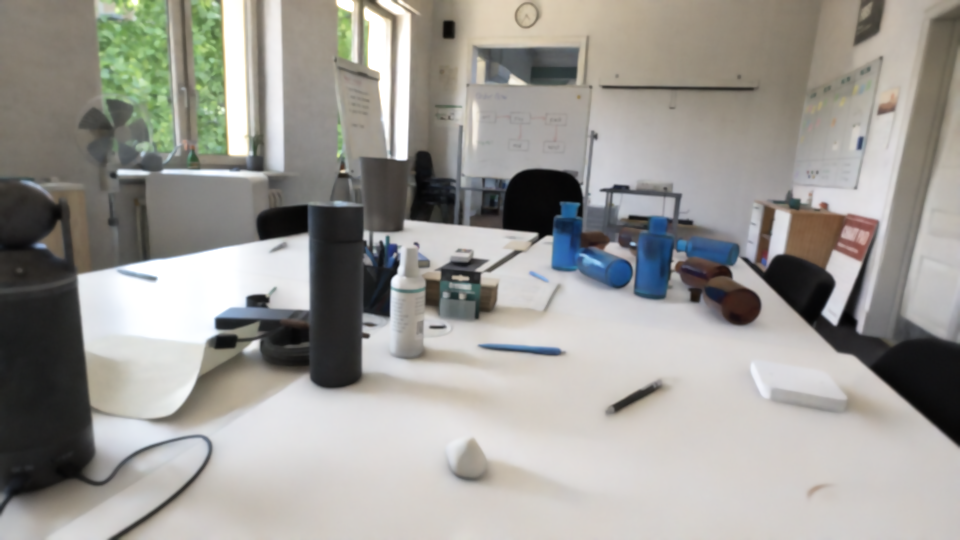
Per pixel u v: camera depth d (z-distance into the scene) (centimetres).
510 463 49.4
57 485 44.7
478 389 64.9
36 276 41.4
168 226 264.4
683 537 40.9
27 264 41.7
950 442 58.8
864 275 354.3
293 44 433.7
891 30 358.4
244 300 101.1
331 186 507.8
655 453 52.7
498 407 60.5
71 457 45.4
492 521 41.3
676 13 583.5
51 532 39.4
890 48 356.5
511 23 645.6
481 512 42.3
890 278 331.2
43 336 42.3
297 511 41.1
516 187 276.4
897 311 331.8
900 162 320.0
